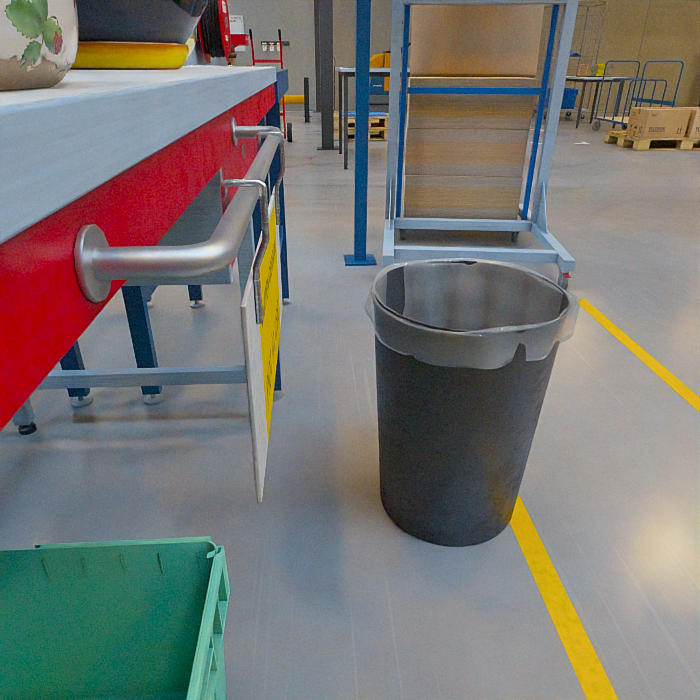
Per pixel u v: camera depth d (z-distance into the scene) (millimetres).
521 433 1047
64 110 167
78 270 185
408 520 1176
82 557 758
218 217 668
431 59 2808
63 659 841
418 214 3126
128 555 764
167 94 289
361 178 2626
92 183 187
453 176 3018
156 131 267
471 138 2924
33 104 150
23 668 843
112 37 647
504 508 1151
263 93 961
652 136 6423
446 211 3108
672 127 6391
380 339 1046
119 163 214
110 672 860
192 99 350
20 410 1473
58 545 755
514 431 1029
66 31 211
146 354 1576
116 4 616
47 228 167
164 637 836
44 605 792
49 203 156
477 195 3056
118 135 214
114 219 224
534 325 1167
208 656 658
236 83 563
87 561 764
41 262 163
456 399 973
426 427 1027
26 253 155
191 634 837
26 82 202
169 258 194
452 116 2882
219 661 772
